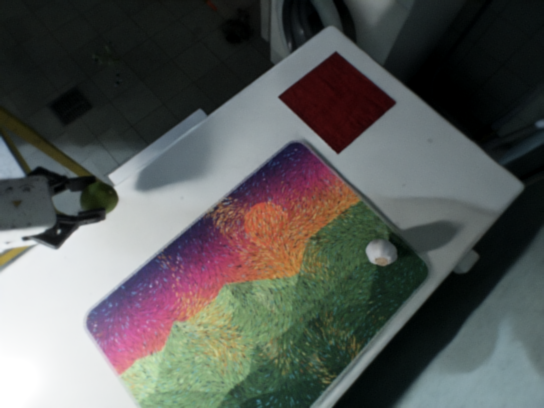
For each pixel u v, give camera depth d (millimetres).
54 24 1800
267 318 549
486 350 512
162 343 533
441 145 663
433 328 710
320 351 535
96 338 533
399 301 562
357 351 536
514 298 566
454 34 1474
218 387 515
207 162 640
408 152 656
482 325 575
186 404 507
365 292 566
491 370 468
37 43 1758
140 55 1748
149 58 1743
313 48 732
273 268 575
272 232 595
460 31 1444
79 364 525
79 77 1696
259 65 1745
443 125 677
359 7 1072
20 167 613
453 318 676
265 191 619
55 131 1596
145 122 1622
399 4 946
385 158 651
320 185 625
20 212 453
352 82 704
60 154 972
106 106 1646
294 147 649
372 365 802
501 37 1334
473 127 1656
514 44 1314
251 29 1792
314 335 542
